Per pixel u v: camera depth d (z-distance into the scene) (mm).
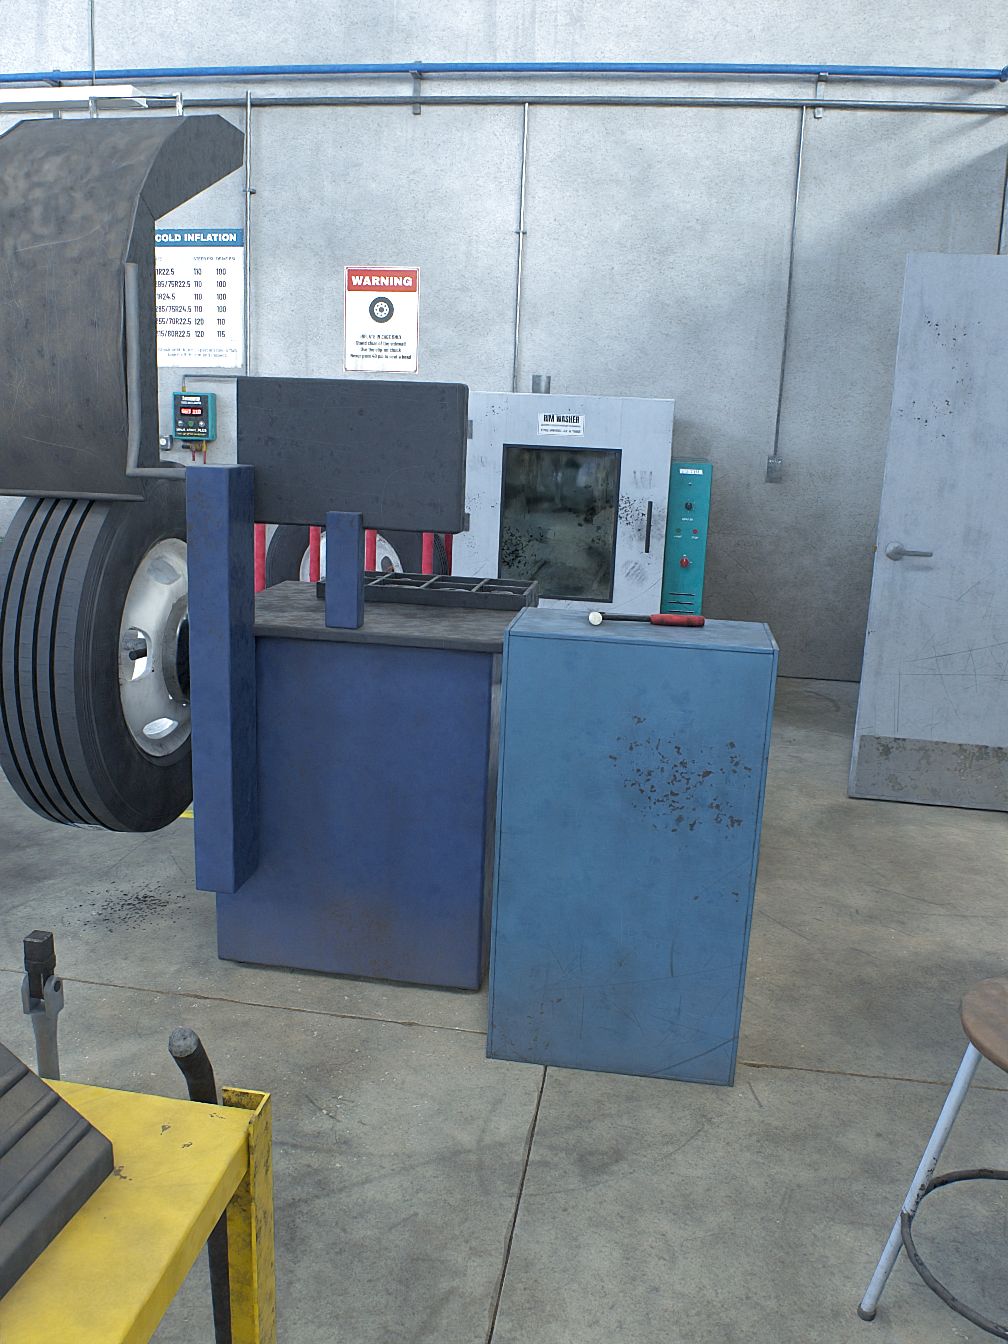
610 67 5790
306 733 2682
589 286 6163
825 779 4623
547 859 2382
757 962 3017
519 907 2417
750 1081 2460
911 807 4316
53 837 3664
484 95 6022
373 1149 2179
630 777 2313
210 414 6564
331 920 2784
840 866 3705
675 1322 1773
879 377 6034
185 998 2708
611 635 2273
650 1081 2448
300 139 6222
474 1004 2745
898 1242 1736
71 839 3655
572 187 6060
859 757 4343
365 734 2659
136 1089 2332
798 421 6151
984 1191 2109
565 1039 2471
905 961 3049
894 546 4141
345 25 6048
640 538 5227
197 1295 1785
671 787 2304
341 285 6370
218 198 6366
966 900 3465
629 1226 1993
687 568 5307
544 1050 2485
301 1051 2507
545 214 6113
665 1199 2068
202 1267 1846
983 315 3914
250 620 2583
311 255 6358
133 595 2789
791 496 6247
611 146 5982
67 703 2527
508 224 6155
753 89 5808
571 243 6127
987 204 5755
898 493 4103
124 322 2380
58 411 2457
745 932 2350
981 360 3948
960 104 5625
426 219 6216
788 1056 2564
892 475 4093
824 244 5926
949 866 3736
